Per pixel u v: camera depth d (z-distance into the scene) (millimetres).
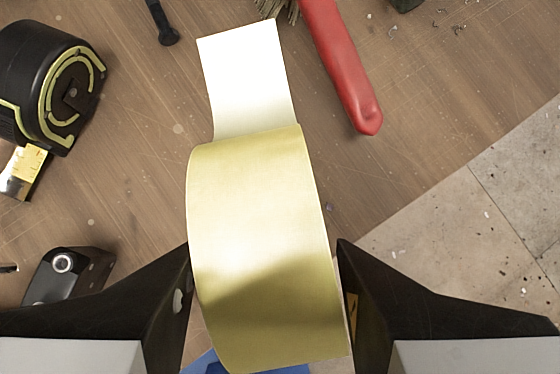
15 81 244
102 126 320
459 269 1134
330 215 322
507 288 1136
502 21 362
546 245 1165
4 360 70
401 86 344
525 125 1219
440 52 352
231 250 114
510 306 1129
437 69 349
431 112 342
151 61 331
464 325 82
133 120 322
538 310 1133
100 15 334
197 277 114
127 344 74
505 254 1151
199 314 303
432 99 344
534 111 350
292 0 328
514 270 1146
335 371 1067
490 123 345
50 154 313
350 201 325
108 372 68
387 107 340
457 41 355
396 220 1143
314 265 112
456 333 80
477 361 71
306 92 337
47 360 70
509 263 1148
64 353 72
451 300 92
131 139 320
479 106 346
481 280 1134
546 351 73
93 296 93
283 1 310
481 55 354
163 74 330
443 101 345
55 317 83
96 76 307
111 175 314
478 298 1126
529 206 1179
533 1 368
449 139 340
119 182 314
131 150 318
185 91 329
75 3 334
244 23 342
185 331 115
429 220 1150
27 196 307
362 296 100
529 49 359
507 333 80
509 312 87
